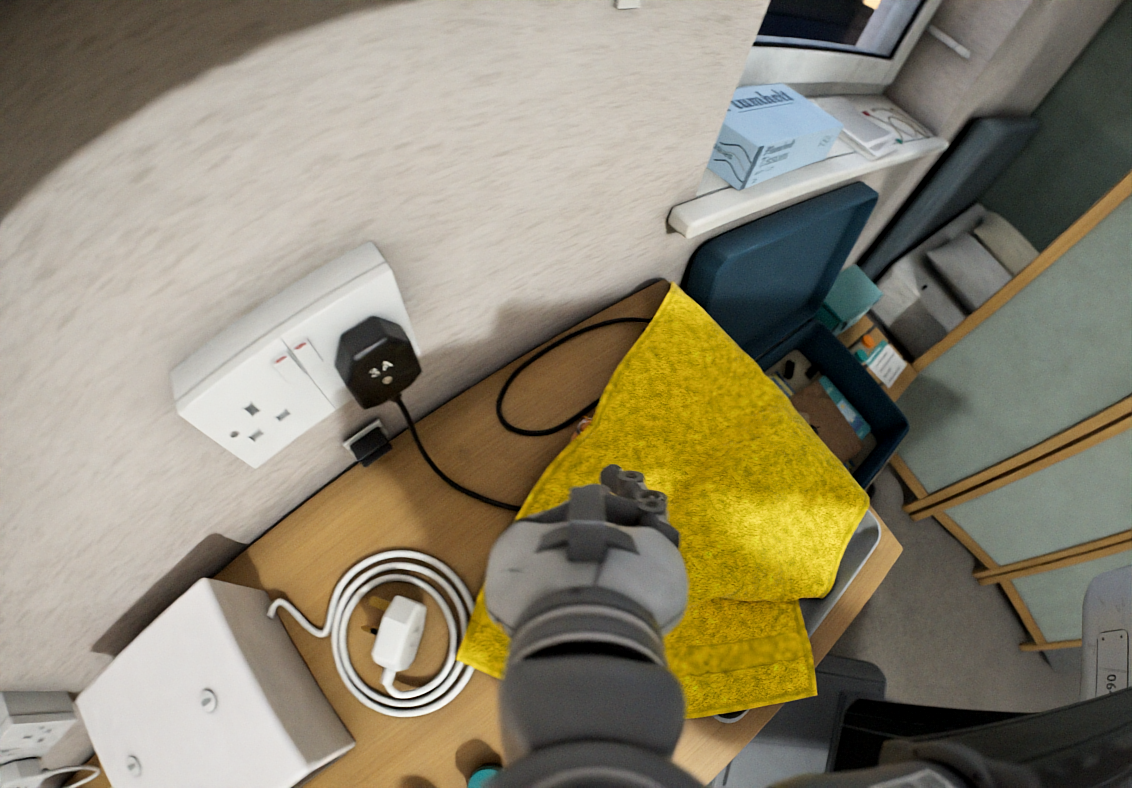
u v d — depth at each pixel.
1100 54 0.774
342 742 0.284
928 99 0.674
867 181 0.719
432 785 0.308
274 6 0.085
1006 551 1.312
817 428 0.987
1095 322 0.684
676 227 0.424
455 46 0.155
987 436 1.106
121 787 0.165
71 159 0.064
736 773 0.904
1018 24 0.427
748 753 0.924
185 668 0.216
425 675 0.339
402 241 0.242
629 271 0.473
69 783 0.250
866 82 0.637
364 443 0.356
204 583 0.241
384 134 0.174
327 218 0.190
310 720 0.265
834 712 0.990
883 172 0.730
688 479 0.434
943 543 1.539
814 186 0.504
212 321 0.177
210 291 0.164
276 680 0.258
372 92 0.149
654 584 0.180
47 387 0.108
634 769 0.091
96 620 0.215
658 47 0.226
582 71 0.215
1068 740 0.085
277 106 0.122
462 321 0.352
